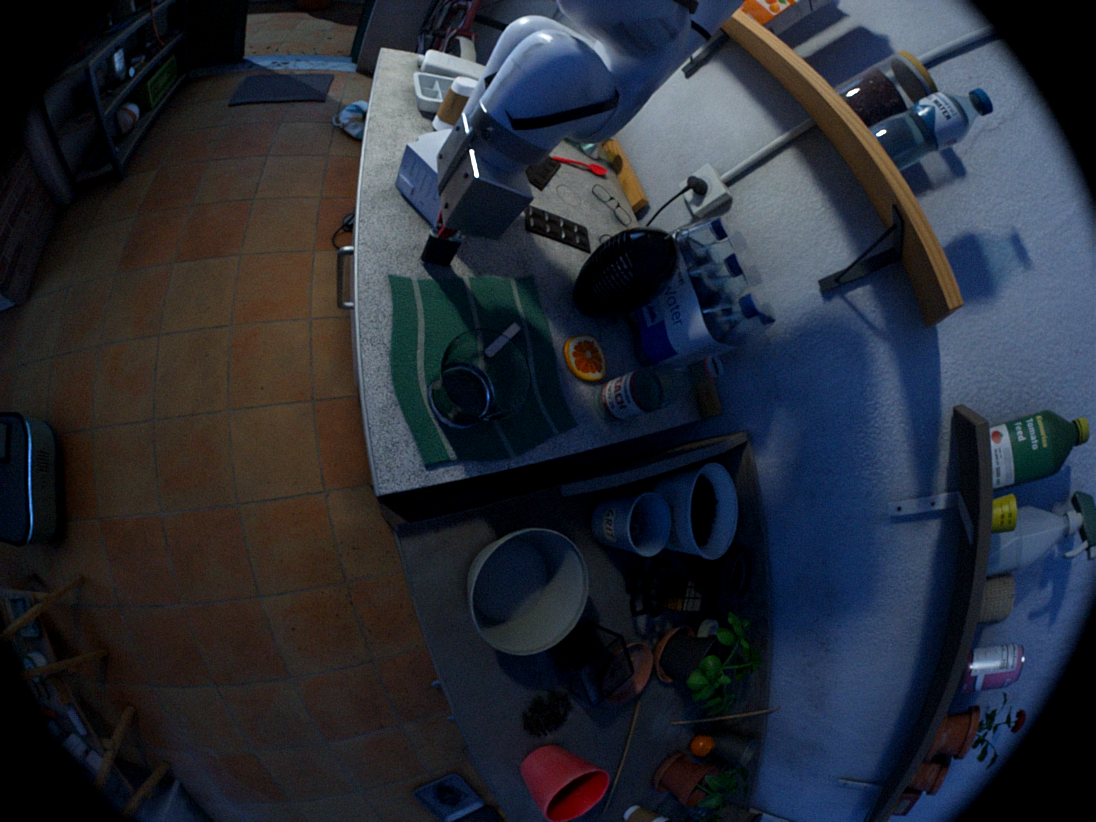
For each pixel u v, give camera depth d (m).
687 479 0.492
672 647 0.465
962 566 0.178
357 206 0.348
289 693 0.686
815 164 0.359
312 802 0.498
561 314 0.478
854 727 0.275
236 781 0.371
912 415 0.306
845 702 0.317
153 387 0.684
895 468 0.332
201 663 0.543
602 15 0.125
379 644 0.921
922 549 0.274
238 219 0.934
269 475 0.885
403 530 0.338
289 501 0.903
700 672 0.375
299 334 1.032
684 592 0.466
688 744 0.466
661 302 0.484
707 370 0.331
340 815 0.521
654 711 0.444
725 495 0.541
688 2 0.113
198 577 0.651
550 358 0.442
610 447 0.897
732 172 0.481
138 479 0.596
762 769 0.421
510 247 0.459
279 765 0.522
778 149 0.404
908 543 0.298
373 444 0.309
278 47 1.049
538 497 0.435
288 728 0.622
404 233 0.376
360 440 1.081
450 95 0.371
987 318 0.177
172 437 0.707
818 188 0.370
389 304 0.348
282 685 0.685
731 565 0.488
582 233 0.545
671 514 0.481
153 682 0.378
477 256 0.425
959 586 0.175
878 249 0.315
